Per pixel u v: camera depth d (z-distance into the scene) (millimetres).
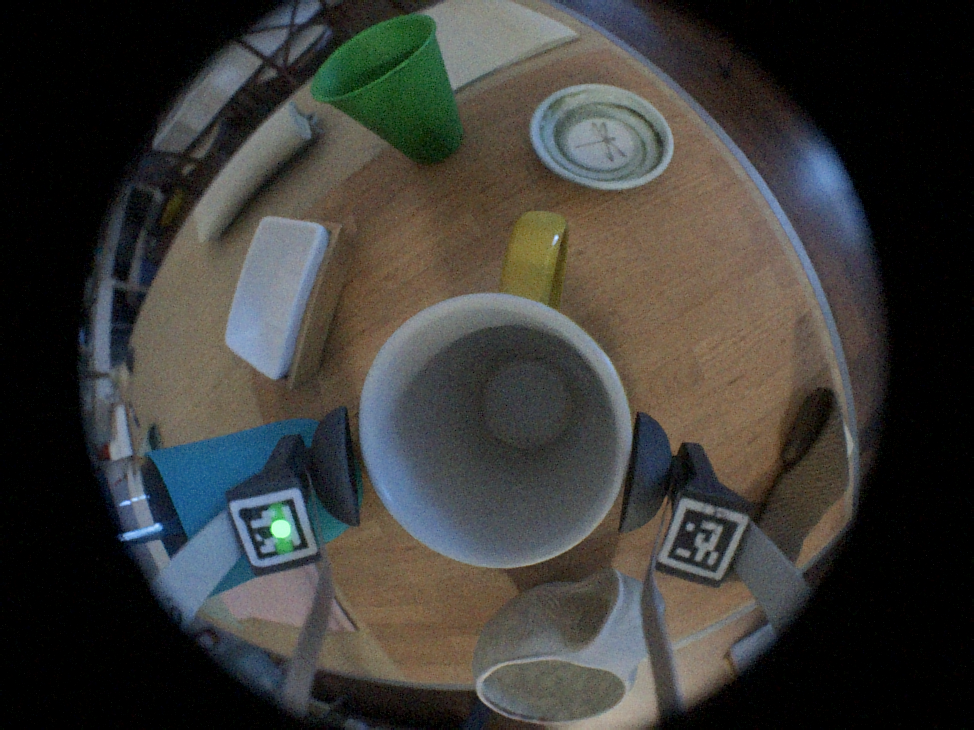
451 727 993
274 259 224
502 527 110
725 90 741
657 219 175
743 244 158
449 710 998
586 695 113
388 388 112
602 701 99
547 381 185
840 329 642
